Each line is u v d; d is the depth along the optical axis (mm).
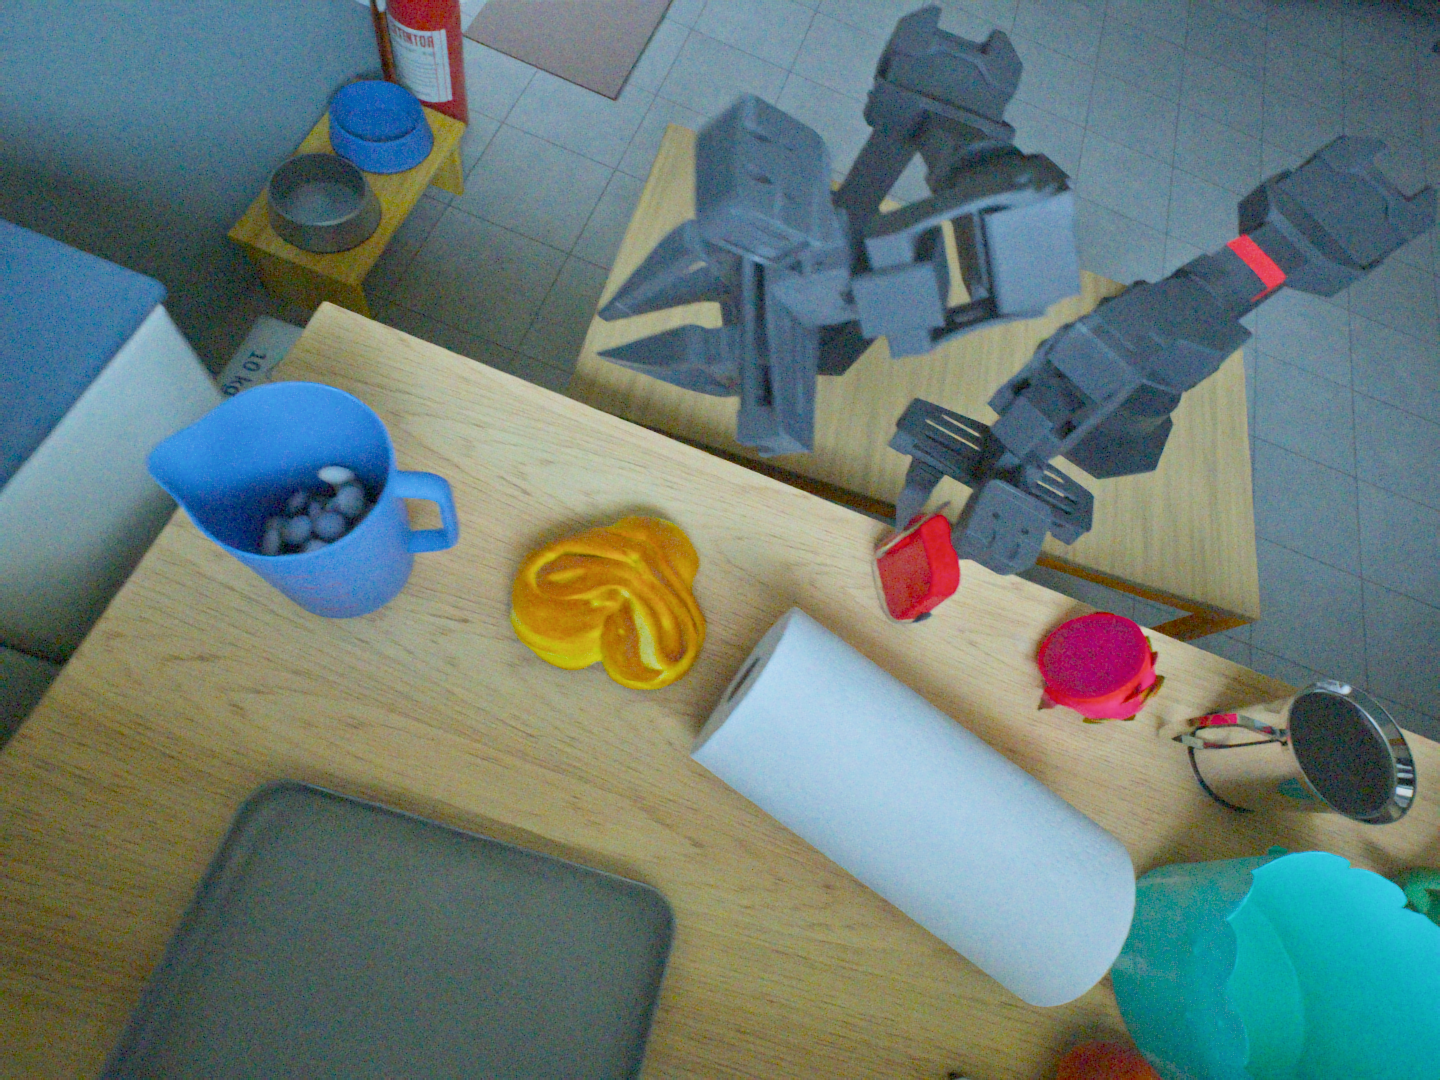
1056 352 489
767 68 2216
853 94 2251
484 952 522
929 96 521
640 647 593
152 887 500
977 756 525
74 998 473
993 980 585
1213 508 1007
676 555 616
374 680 574
